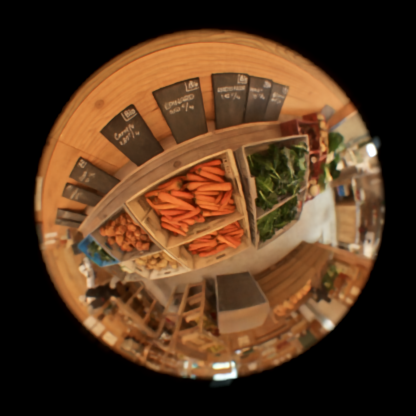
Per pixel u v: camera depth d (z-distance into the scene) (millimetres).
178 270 736
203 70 130
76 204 296
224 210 546
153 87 138
